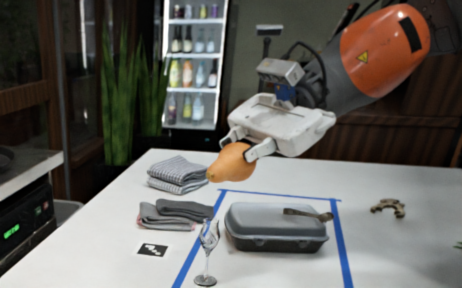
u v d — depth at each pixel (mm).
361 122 1807
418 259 1045
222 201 1398
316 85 744
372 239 1143
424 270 1000
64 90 2688
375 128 1810
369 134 1826
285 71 712
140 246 1129
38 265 1050
